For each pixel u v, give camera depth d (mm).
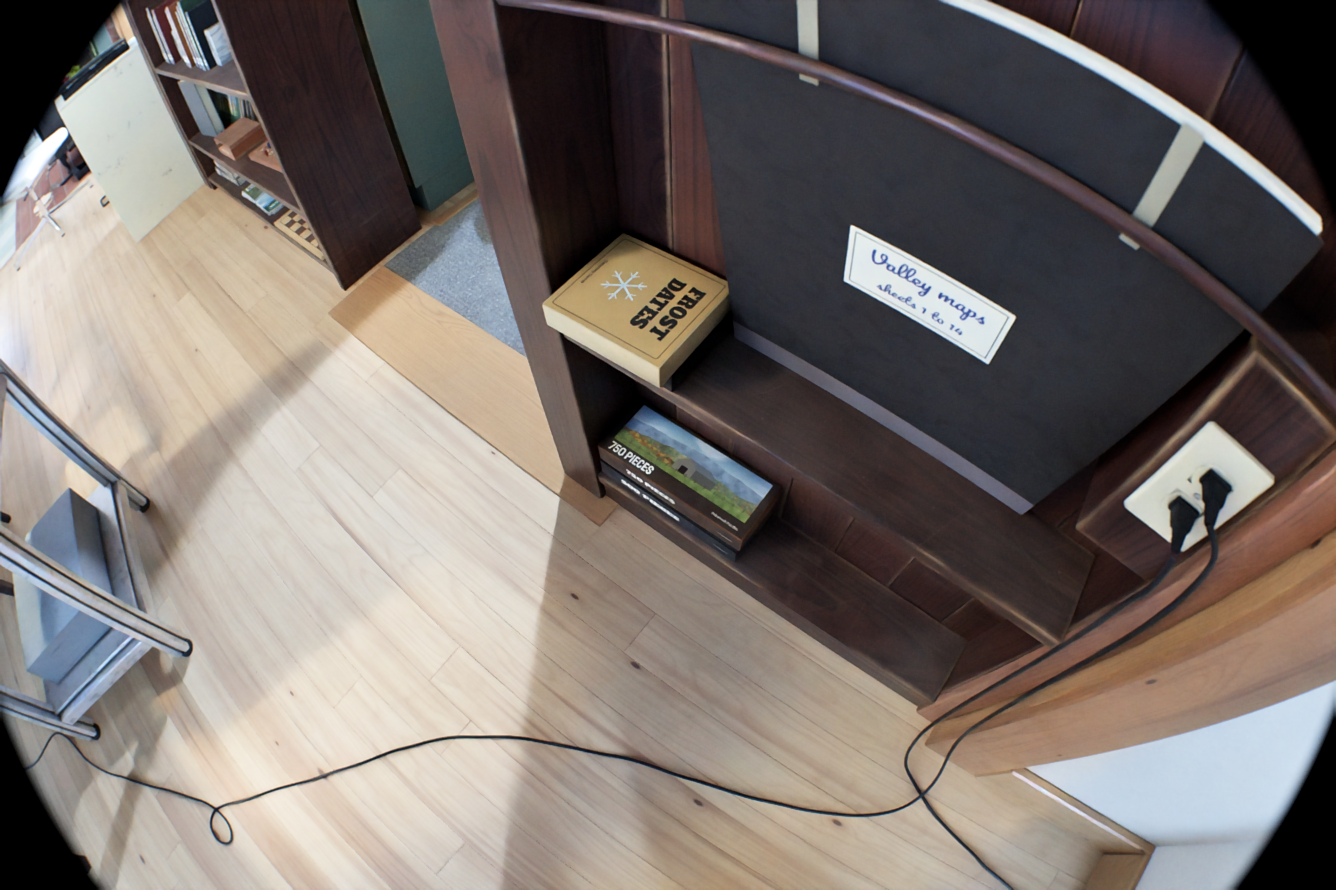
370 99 1136
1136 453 373
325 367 1300
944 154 300
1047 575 562
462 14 401
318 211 1210
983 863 781
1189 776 461
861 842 827
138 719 887
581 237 660
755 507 910
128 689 917
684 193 603
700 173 567
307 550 1084
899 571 883
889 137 317
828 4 255
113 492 995
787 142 377
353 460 1178
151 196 1621
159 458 1196
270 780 862
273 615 1018
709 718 940
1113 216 239
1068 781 683
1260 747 344
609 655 993
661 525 1054
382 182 1316
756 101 359
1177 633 380
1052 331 356
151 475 1173
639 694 961
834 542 950
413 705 948
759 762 902
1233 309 214
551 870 818
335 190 1215
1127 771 552
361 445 1195
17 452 1230
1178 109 172
